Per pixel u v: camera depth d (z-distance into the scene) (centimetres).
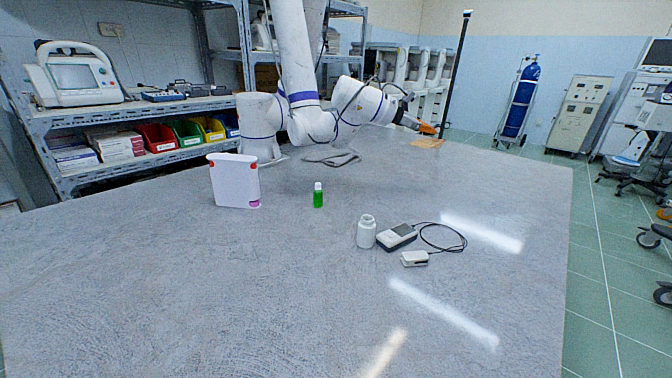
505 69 443.6
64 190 136.6
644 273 174.5
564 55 394.1
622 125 343.0
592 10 362.7
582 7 367.5
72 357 43.9
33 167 170.4
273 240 73.5
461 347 48.6
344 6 248.8
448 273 65.3
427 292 59.6
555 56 400.5
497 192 107.6
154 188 96.9
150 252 66.9
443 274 64.9
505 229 83.8
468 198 101.6
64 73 133.8
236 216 83.2
